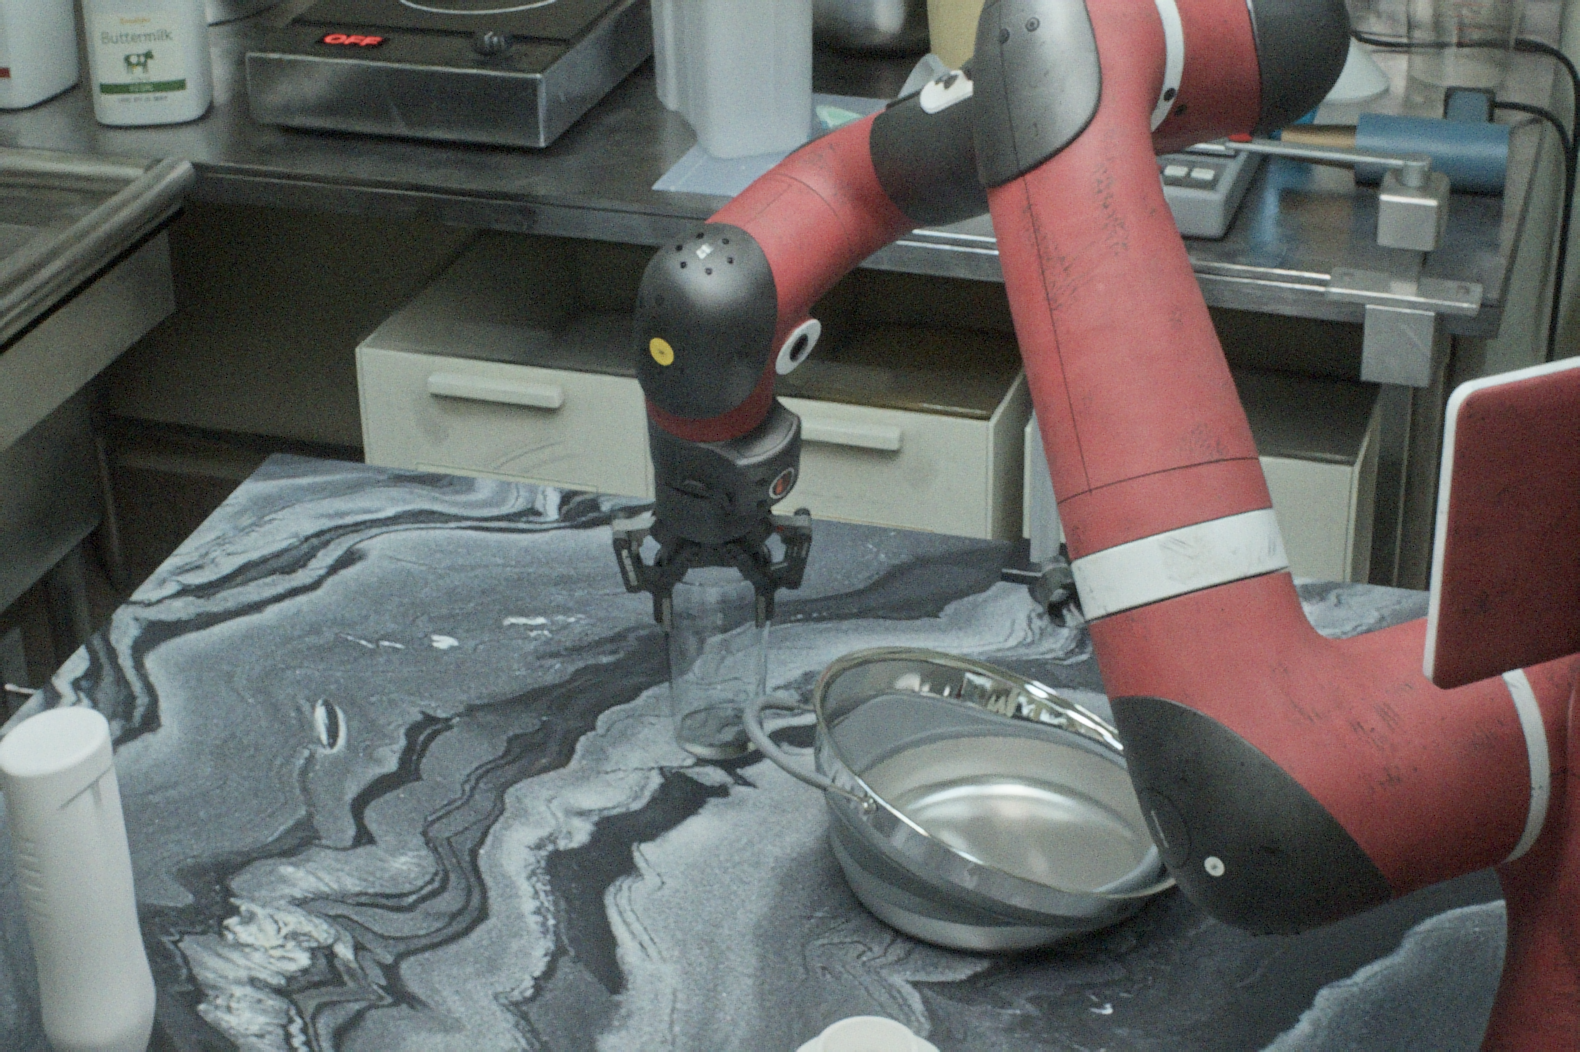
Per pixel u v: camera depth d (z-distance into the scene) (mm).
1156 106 1507
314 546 2443
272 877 2014
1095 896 1859
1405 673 1462
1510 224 2619
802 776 1869
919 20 2957
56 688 2243
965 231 2614
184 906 1983
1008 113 1480
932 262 2627
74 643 2985
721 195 2701
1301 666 1440
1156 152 1678
